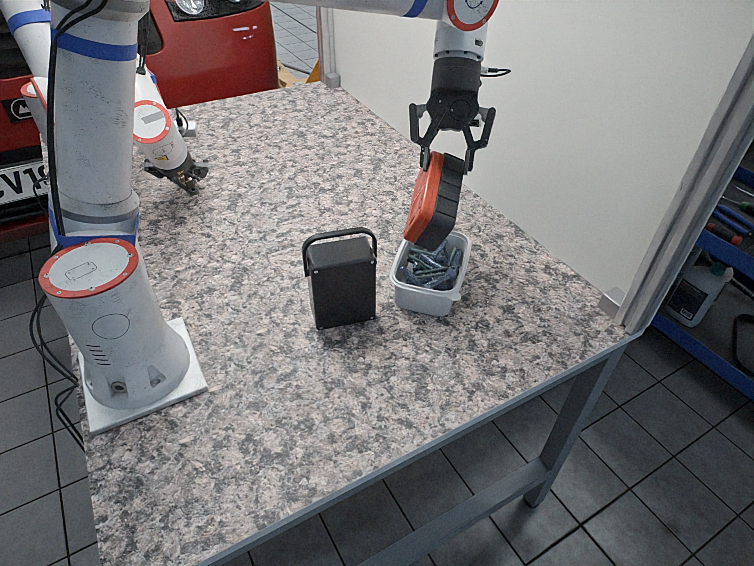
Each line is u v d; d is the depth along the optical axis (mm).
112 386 710
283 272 974
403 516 1336
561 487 1402
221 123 1446
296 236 1059
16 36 834
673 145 734
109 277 624
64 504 1343
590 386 982
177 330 843
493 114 771
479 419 756
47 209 1693
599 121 831
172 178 1141
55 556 1248
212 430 720
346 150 1341
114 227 715
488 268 994
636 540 1301
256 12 1791
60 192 687
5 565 1231
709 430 1545
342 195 1179
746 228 1511
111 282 618
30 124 1521
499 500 1148
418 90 1268
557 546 1287
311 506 650
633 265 864
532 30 892
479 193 1183
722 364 1517
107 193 691
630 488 1405
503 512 1348
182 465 680
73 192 678
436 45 768
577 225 947
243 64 1806
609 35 766
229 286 942
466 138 784
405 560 1051
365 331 865
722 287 1558
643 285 822
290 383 782
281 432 719
